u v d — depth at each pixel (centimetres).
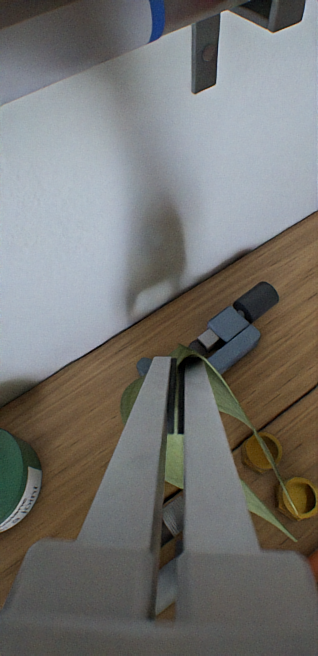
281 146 29.0
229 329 32.9
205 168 25.8
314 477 28.7
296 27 21.1
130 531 5.4
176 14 12.6
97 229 24.1
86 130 18.4
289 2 13.3
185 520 5.6
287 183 33.8
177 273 34.3
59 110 16.9
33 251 22.3
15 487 25.8
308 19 21.2
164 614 25.2
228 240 35.3
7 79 11.1
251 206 33.1
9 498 25.4
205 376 11.3
